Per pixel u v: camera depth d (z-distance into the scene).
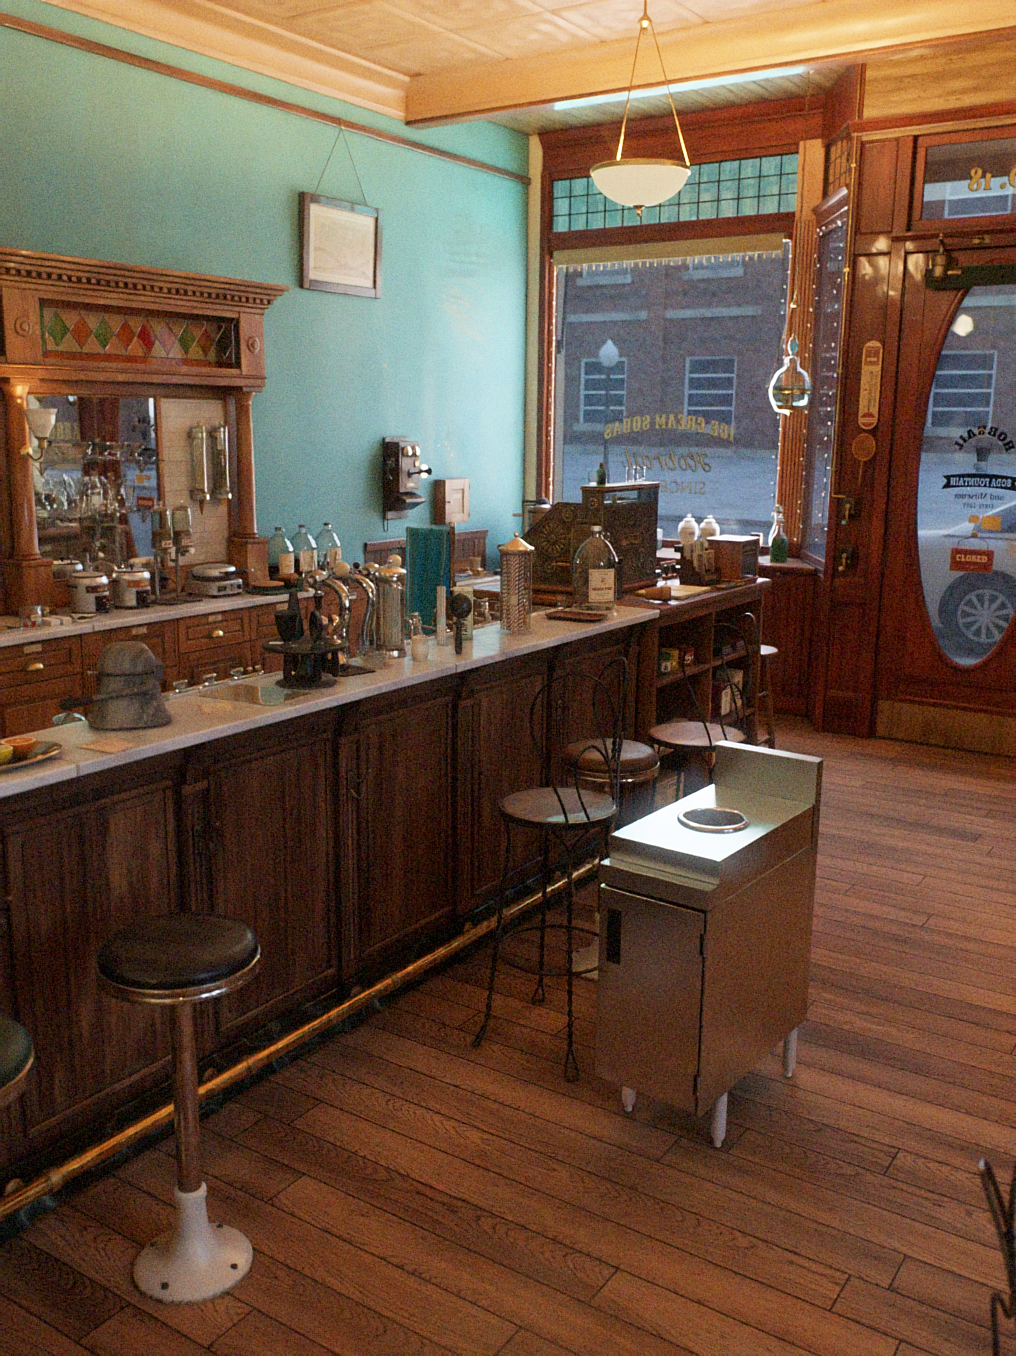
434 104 7.396
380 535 7.872
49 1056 2.823
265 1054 3.170
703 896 2.883
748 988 3.133
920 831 5.610
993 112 6.309
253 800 3.277
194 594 6.368
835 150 7.373
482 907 4.284
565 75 6.875
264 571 6.777
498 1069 3.512
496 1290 2.620
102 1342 2.461
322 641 3.502
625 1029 3.089
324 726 3.497
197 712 3.139
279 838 3.381
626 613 4.842
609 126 8.307
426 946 4.024
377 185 7.442
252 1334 2.487
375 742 3.683
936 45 5.871
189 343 6.347
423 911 4.001
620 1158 3.094
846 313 6.917
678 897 2.925
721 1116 3.116
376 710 3.685
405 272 7.759
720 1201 2.927
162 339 6.199
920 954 4.306
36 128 5.513
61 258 5.354
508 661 4.233
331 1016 3.377
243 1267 2.662
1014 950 4.347
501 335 8.718
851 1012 3.875
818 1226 2.840
